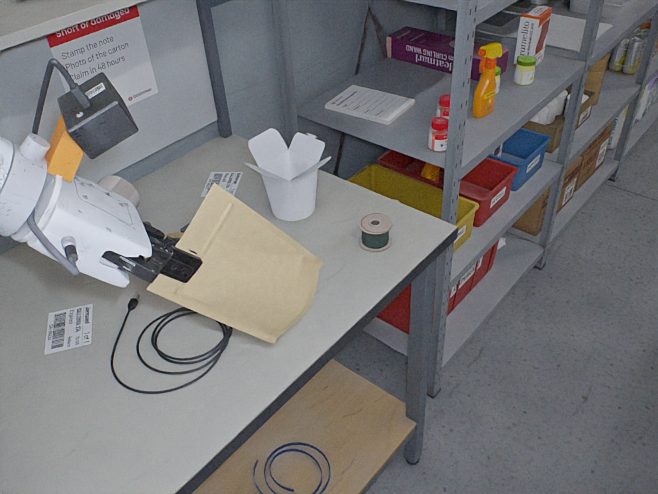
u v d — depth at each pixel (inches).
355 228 48.03
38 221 19.76
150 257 22.78
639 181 111.08
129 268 21.74
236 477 60.28
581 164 99.30
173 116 55.02
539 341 83.02
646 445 70.20
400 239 46.69
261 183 53.72
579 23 82.78
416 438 65.91
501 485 67.34
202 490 59.40
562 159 82.58
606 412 73.86
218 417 34.98
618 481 67.01
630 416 73.26
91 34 46.12
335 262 44.99
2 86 42.59
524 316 86.73
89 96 19.67
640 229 100.45
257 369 37.56
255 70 62.52
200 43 54.25
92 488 31.95
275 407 36.20
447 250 61.59
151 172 57.20
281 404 36.63
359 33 73.42
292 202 47.68
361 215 49.32
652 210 104.23
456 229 47.53
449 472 68.84
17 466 33.18
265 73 63.79
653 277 91.54
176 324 40.89
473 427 73.18
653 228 100.48
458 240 69.42
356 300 41.80
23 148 19.48
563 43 77.78
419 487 67.64
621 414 73.54
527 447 70.77
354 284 43.05
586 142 87.27
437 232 47.12
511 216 74.65
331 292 42.53
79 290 44.02
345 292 42.46
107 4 36.06
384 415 64.99
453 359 77.69
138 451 33.53
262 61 62.80
